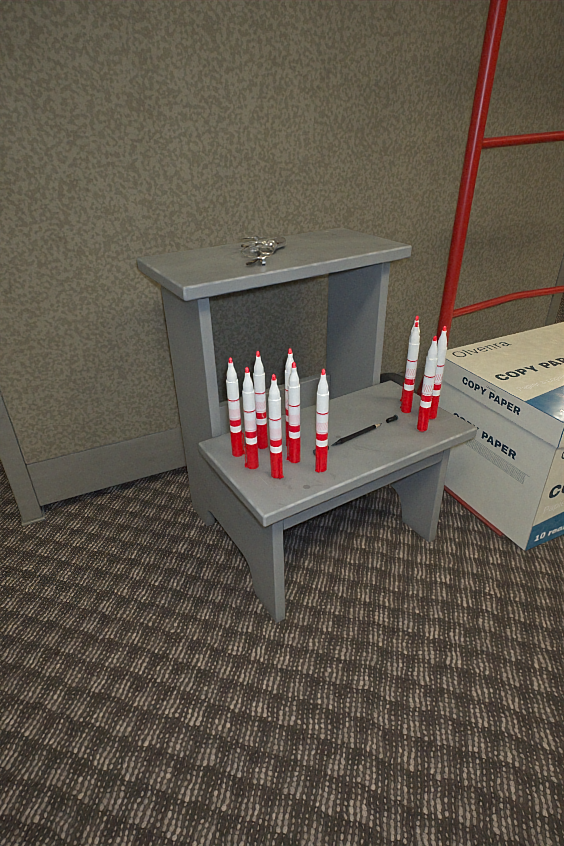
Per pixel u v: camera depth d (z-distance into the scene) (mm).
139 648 796
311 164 955
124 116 798
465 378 969
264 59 845
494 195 1168
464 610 845
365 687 737
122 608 860
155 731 692
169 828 602
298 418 730
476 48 993
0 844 596
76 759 666
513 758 659
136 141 819
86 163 804
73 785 642
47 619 845
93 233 852
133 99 793
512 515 952
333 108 927
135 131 813
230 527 890
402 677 749
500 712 706
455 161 1084
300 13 839
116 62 765
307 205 988
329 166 972
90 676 760
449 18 946
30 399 931
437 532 998
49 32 720
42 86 742
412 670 758
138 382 1004
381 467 758
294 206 977
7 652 797
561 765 652
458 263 950
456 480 1070
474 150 855
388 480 821
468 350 1033
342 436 829
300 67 874
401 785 634
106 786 640
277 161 926
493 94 1052
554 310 1433
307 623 827
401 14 907
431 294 1221
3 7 691
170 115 823
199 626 827
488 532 996
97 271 880
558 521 948
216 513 937
